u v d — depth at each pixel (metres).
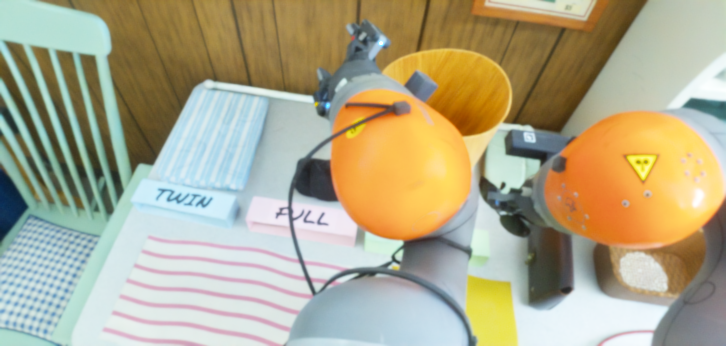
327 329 0.273
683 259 0.934
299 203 0.937
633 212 0.335
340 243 0.945
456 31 0.963
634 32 0.840
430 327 0.273
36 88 1.396
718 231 0.394
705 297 0.362
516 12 0.859
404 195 0.326
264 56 1.120
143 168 1.141
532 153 0.565
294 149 1.091
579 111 1.052
